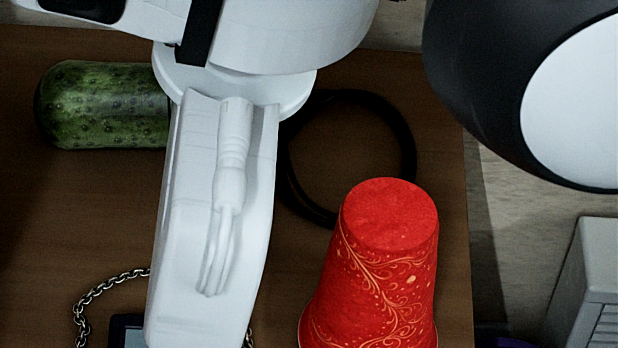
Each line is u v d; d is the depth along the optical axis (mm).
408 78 858
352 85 850
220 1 393
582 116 302
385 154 809
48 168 780
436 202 785
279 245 753
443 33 315
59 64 768
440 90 334
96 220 755
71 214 757
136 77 764
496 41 301
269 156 436
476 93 315
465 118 331
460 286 742
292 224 764
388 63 867
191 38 406
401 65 867
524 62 297
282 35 407
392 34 922
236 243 417
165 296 428
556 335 1079
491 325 1176
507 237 1089
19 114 809
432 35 321
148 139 772
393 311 645
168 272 421
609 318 1008
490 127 320
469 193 1048
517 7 294
